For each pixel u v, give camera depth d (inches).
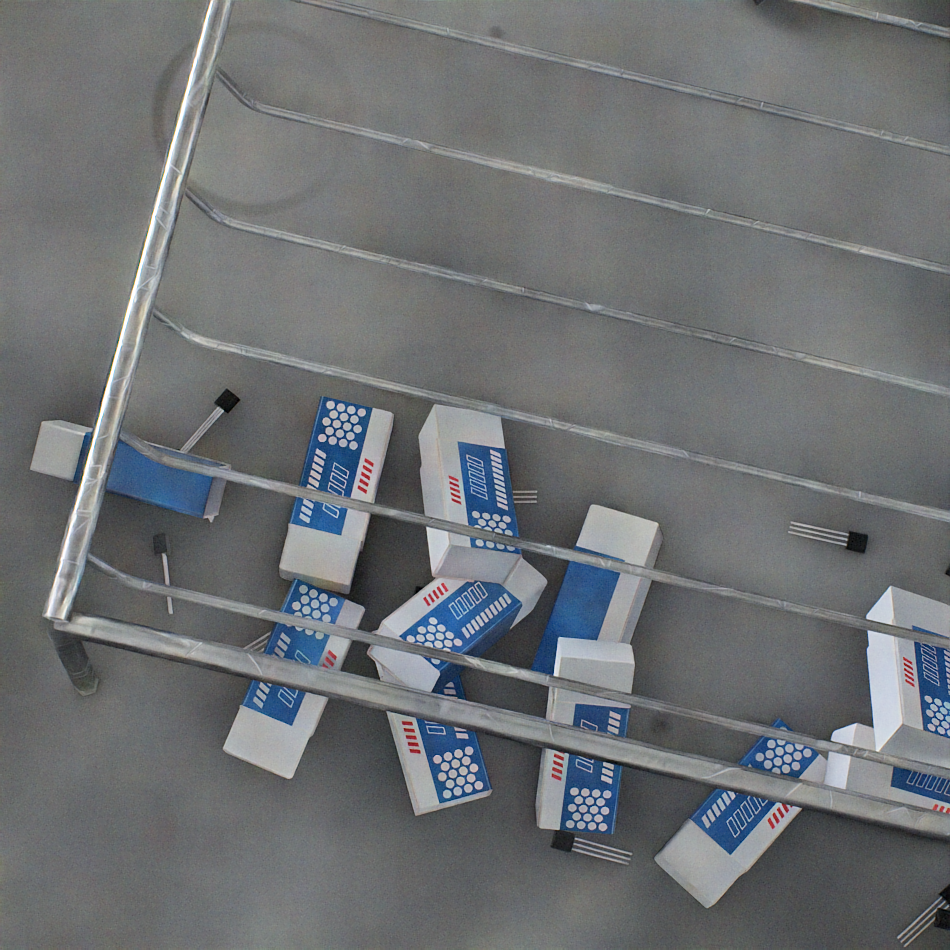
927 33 25.41
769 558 26.73
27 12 27.53
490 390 26.93
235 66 27.53
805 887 26.02
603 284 27.25
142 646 22.70
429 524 24.02
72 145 27.24
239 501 26.53
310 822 25.87
